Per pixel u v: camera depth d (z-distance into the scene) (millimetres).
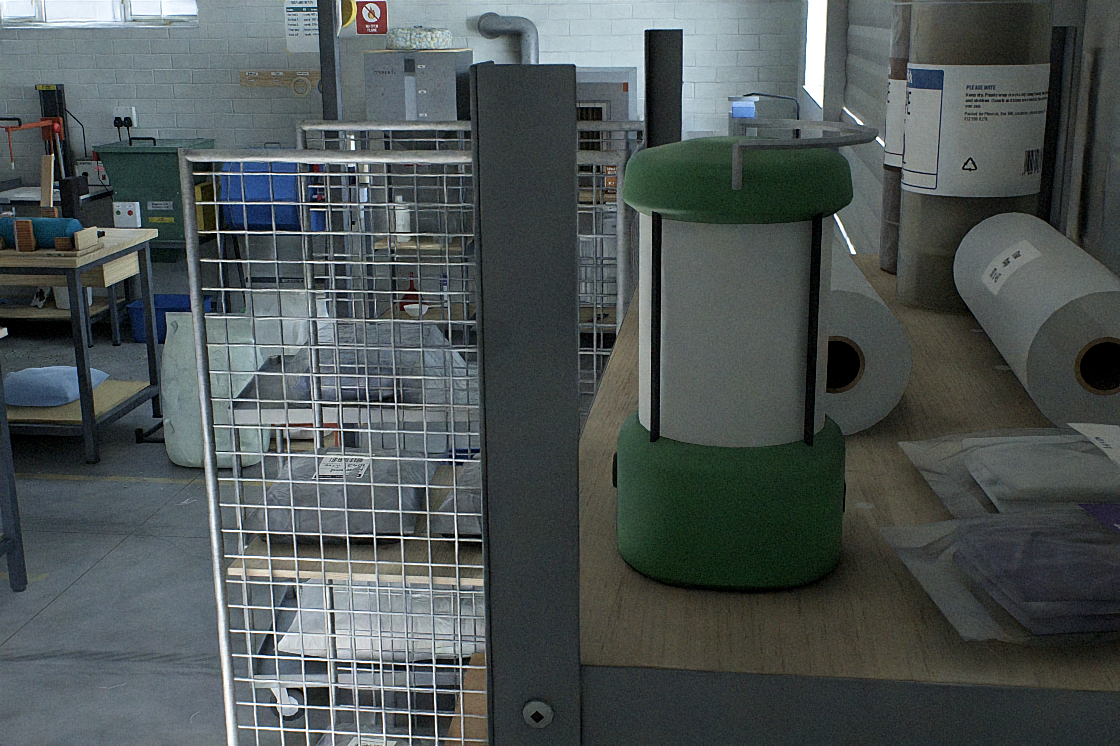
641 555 568
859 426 758
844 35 3730
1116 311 732
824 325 558
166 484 5327
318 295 5747
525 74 442
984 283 902
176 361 5408
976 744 487
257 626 4081
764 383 542
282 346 2315
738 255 528
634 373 898
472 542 2523
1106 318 734
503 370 469
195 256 2285
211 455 2378
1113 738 480
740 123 603
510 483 480
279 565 2456
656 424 558
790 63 7250
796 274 536
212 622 4111
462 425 6055
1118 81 1165
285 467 2718
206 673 3792
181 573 4475
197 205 7418
